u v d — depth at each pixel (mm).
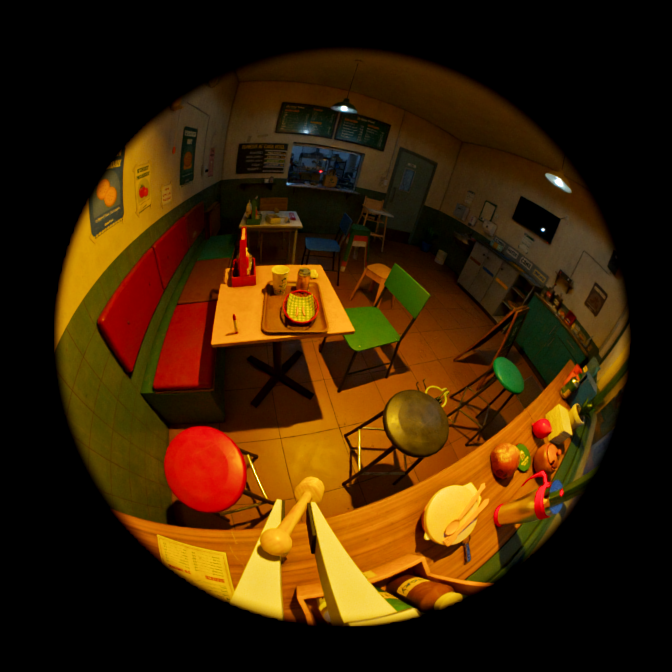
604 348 1118
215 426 1175
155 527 162
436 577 155
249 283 1046
